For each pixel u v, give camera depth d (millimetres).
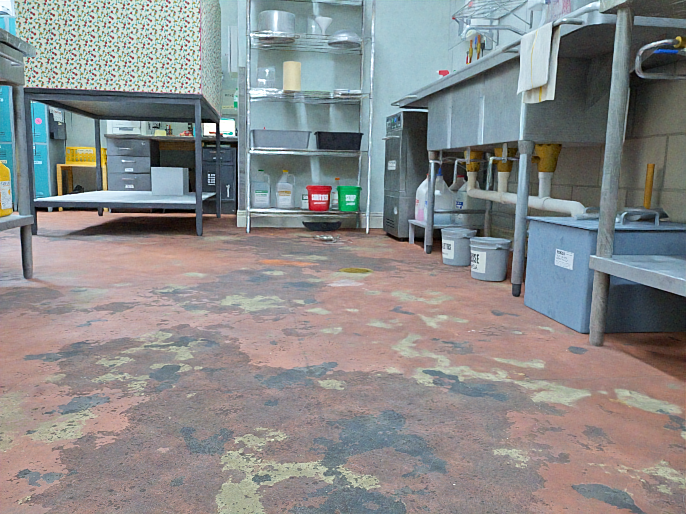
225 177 5513
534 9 2930
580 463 882
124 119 4947
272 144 3974
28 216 2179
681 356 1426
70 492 773
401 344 1474
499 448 924
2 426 963
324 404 1083
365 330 1596
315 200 4081
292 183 4306
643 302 1620
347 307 1863
